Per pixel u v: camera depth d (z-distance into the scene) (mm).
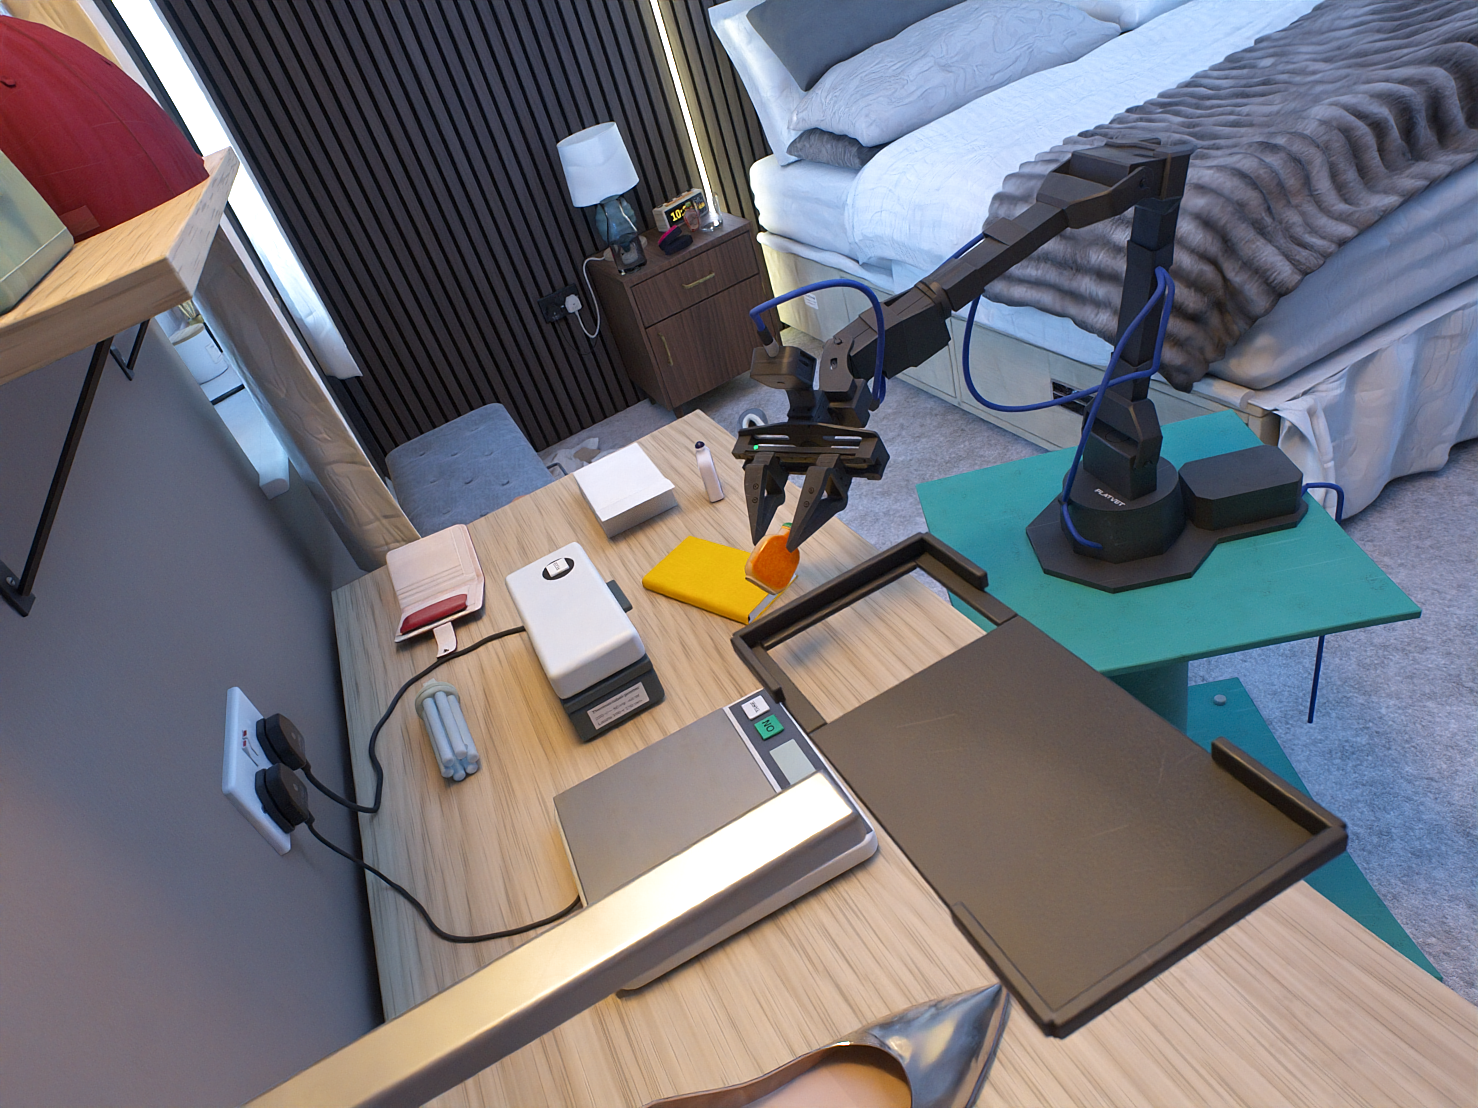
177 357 1215
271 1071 561
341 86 2539
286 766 765
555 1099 626
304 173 2601
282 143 2555
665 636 986
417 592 1201
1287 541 1012
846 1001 617
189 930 553
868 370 884
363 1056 240
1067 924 217
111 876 503
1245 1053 520
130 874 522
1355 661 1558
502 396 3123
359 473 1261
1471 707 1437
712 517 1146
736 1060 609
